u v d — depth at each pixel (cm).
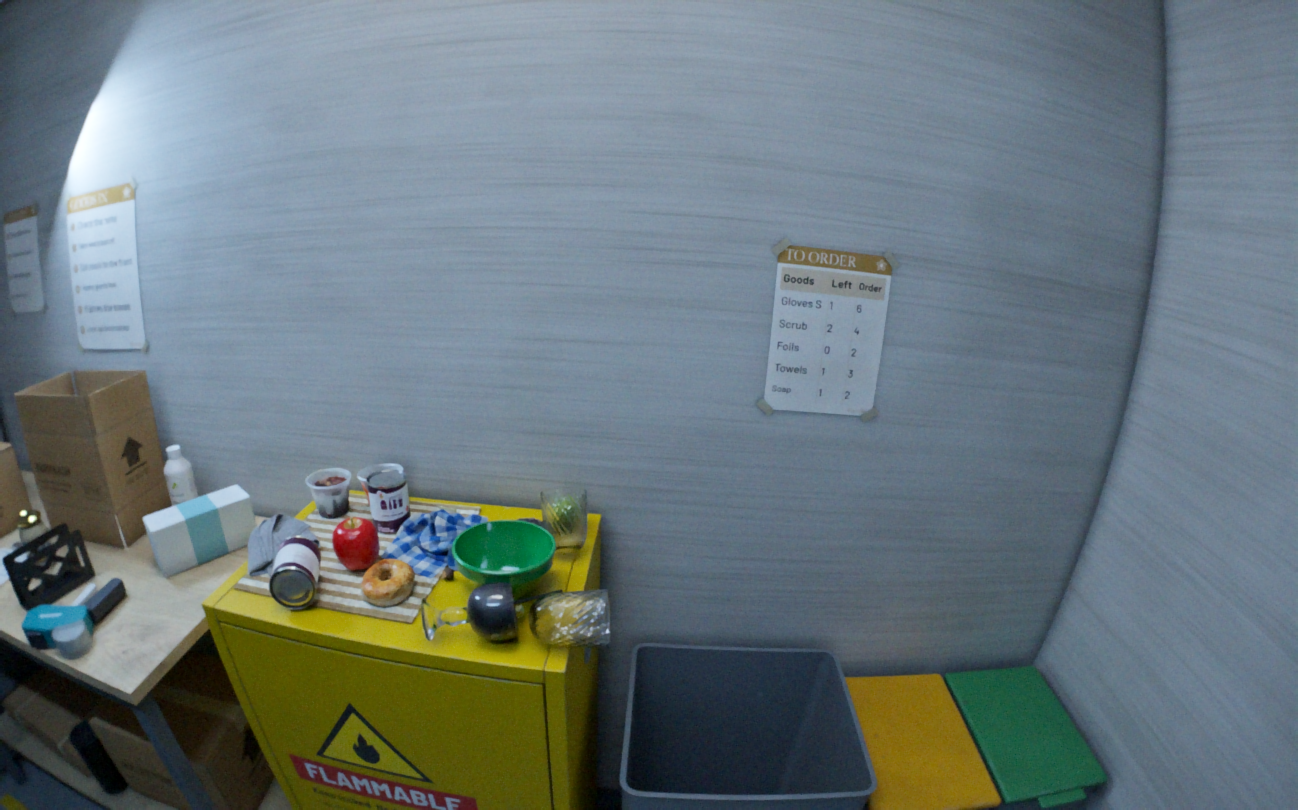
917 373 103.4
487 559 92.4
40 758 94.9
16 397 86.4
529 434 111.5
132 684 66.4
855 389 105.0
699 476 112.6
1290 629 52.5
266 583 82.3
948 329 100.2
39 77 85.2
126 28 83.0
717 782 136.9
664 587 121.5
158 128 92.0
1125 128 83.0
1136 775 79.5
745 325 102.5
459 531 100.4
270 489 119.6
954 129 87.8
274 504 120.9
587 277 101.1
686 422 109.1
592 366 106.5
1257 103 55.7
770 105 89.3
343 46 87.4
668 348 104.7
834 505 113.3
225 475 119.4
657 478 113.2
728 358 104.7
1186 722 70.8
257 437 115.3
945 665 126.6
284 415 113.1
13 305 106.9
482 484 115.6
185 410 114.3
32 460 91.7
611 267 100.3
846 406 106.2
